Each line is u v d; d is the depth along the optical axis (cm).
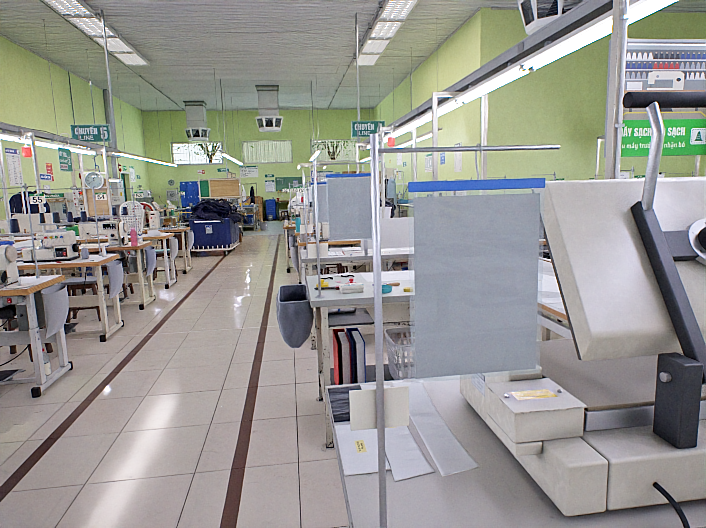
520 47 305.4
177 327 490.6
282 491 219.0
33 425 289.8
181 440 266.8
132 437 271.8
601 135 983.5
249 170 2152.4
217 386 339.1
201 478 230.9
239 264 896.5
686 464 87.4
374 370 306.0
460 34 1086.5
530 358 82.6
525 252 79.7
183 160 2114.6
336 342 262.9
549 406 92.7
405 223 403.1
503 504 92.1
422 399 137.8
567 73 1014.5
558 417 92.2
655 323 93.5
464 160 1101.6
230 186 1391.1
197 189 2091.5
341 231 241.2
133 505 212.4
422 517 89.2
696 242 98.8
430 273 78.0
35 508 212.4
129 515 205.9
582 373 111.3
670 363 88.6
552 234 102.8
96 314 554.4
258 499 213.9
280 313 254.0
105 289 699.2
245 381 346.5
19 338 364.2
